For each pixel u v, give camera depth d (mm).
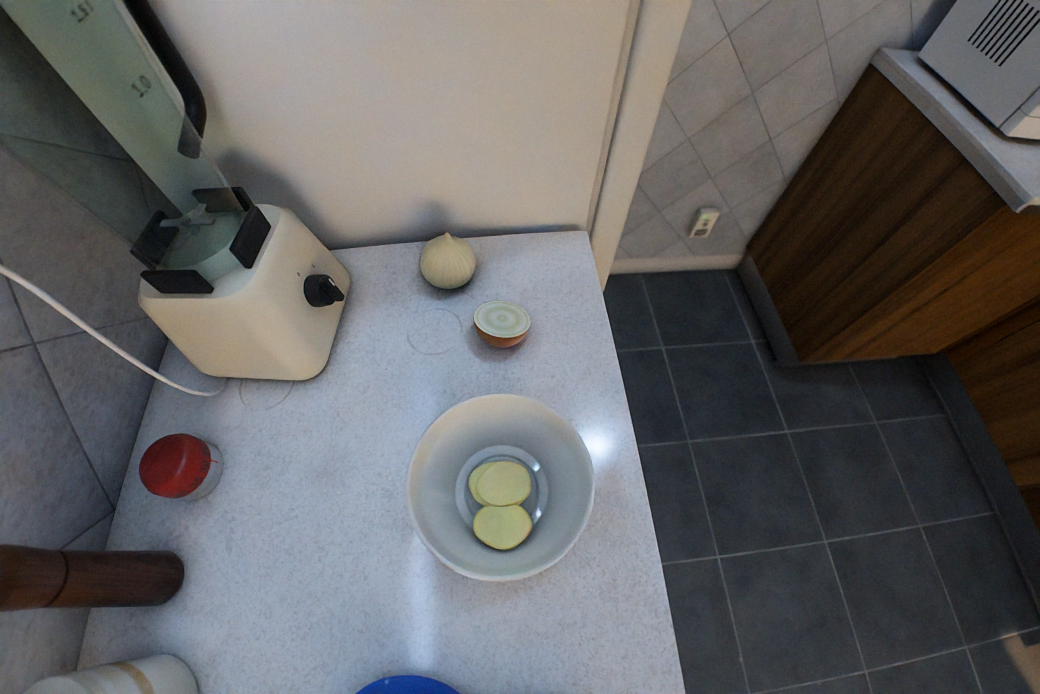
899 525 1207
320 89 371
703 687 1039
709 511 1250
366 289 516
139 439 430
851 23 814
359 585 364
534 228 573
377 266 534
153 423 439
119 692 256
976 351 1205
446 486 381
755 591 1142
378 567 370
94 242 388
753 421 1380
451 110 406
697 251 1566
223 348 397
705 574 1169
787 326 1358
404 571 369
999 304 1015
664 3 323
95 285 389
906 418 1371
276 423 436
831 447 1331
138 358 443
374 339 482
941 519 1208
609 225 577
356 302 507
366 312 500
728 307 1598
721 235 1487
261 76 352
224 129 393
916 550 1170
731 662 1063
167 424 438
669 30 344
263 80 355
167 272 319
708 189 1281
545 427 379
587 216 560
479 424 390
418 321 492
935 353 1404
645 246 1524
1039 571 1067
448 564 306
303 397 450
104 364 397
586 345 473
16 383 307
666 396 1429
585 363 462
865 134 951
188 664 332
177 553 376
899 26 812
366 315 498
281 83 360
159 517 391
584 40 350
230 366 426
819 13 799
